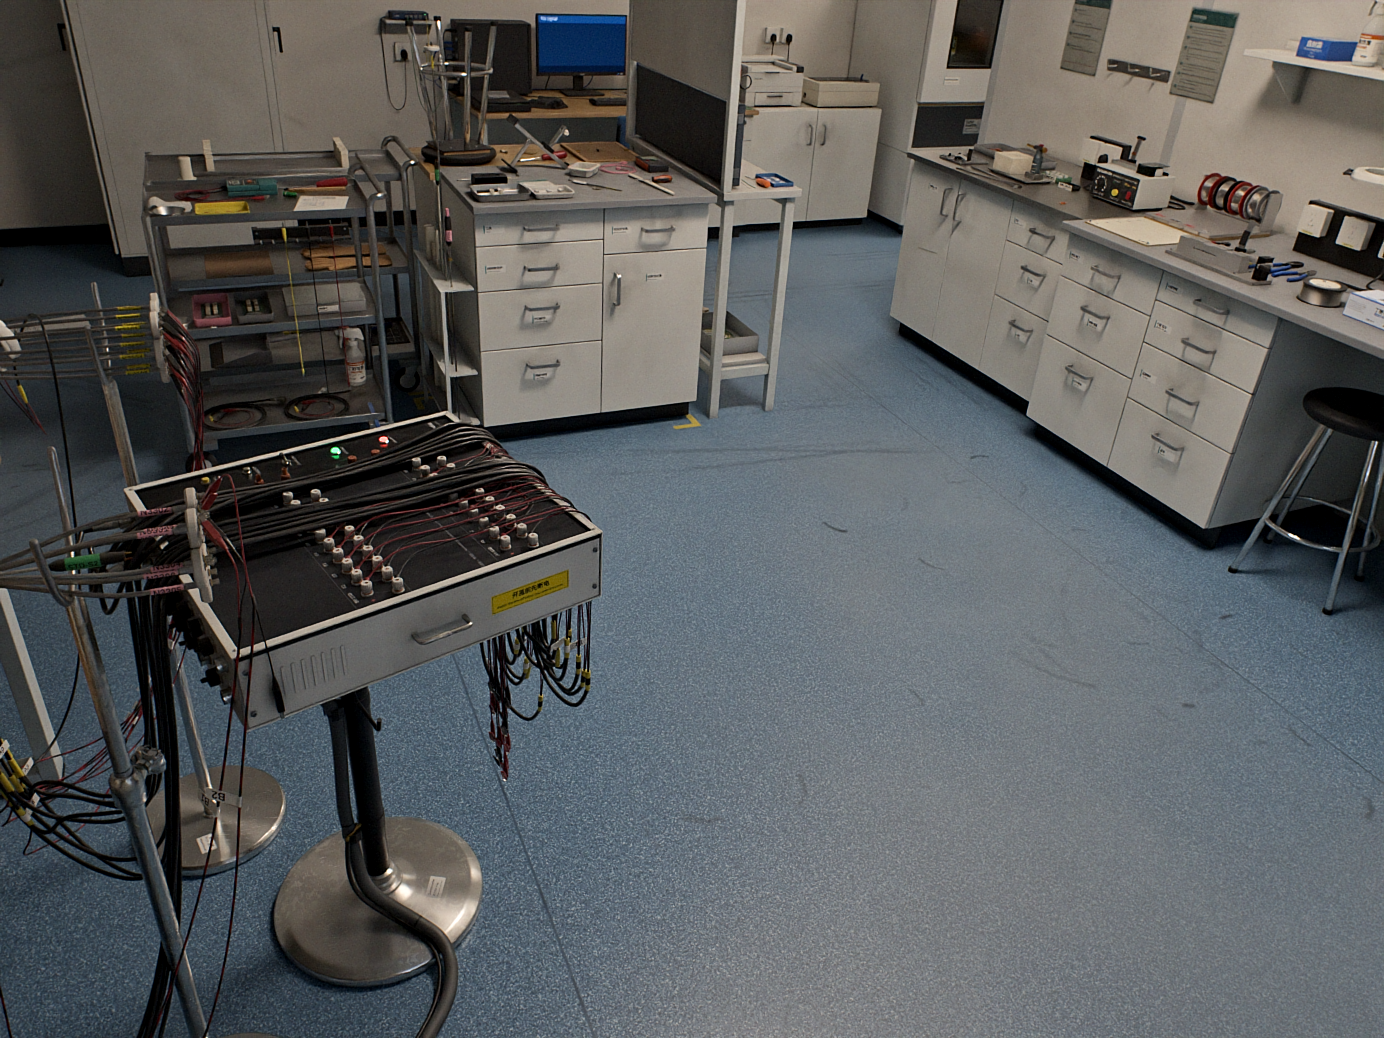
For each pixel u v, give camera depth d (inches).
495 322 140.58
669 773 96.40
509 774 95.11
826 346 192.44
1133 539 138.31
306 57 219.57
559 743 98.94
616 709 103.53
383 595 51.23
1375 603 128.35
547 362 146.49
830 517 138.59
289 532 53.96
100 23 181.44
